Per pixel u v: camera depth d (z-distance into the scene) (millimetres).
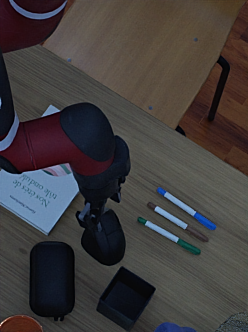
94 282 1888
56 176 1936
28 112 2001
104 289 1885
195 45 2432
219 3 2439
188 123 2849
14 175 1928
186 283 1905
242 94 2898
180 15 2458
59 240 1911
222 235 1946
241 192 1983
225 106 2879
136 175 1974
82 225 1795
